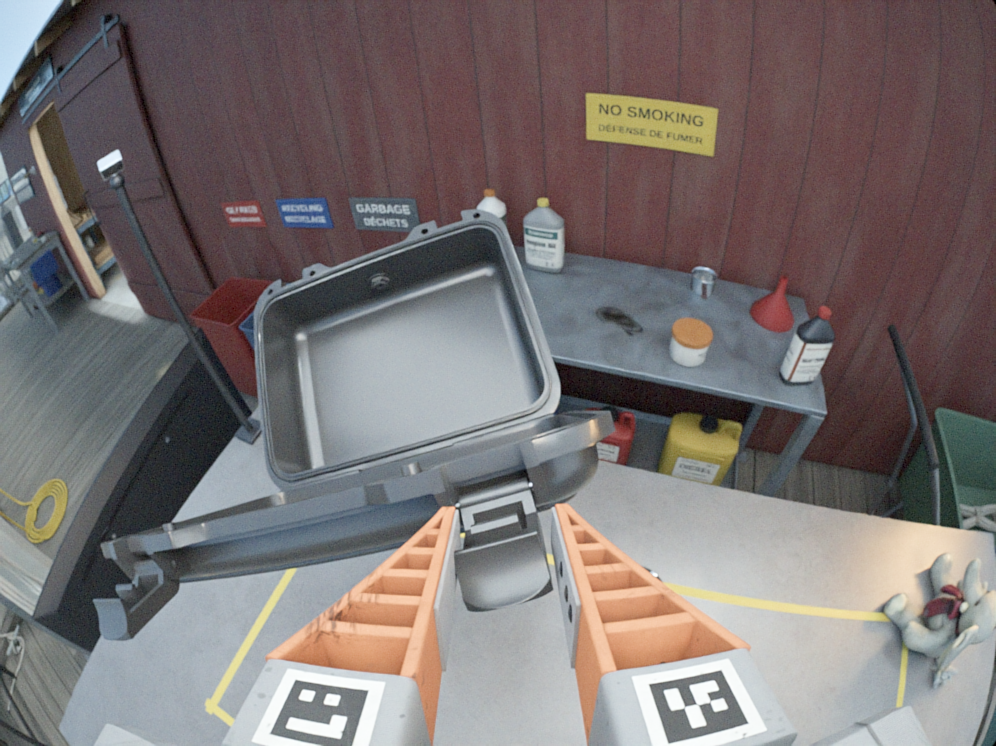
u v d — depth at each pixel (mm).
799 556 646
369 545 173
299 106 1405
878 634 501
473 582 119
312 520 164
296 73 1305
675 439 1435
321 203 1700
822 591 590
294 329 486
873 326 1176
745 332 1127
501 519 134
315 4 1091
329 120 1417
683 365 1059
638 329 1168
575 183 1307
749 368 1035
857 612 543
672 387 1720
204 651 602
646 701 56
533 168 1321
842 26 657
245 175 1728
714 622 73
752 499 744
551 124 1199
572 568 101
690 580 658
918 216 875
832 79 774
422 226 437
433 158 1410
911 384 777
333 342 485
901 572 564
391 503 162
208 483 868
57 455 2044
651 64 970
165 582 159
